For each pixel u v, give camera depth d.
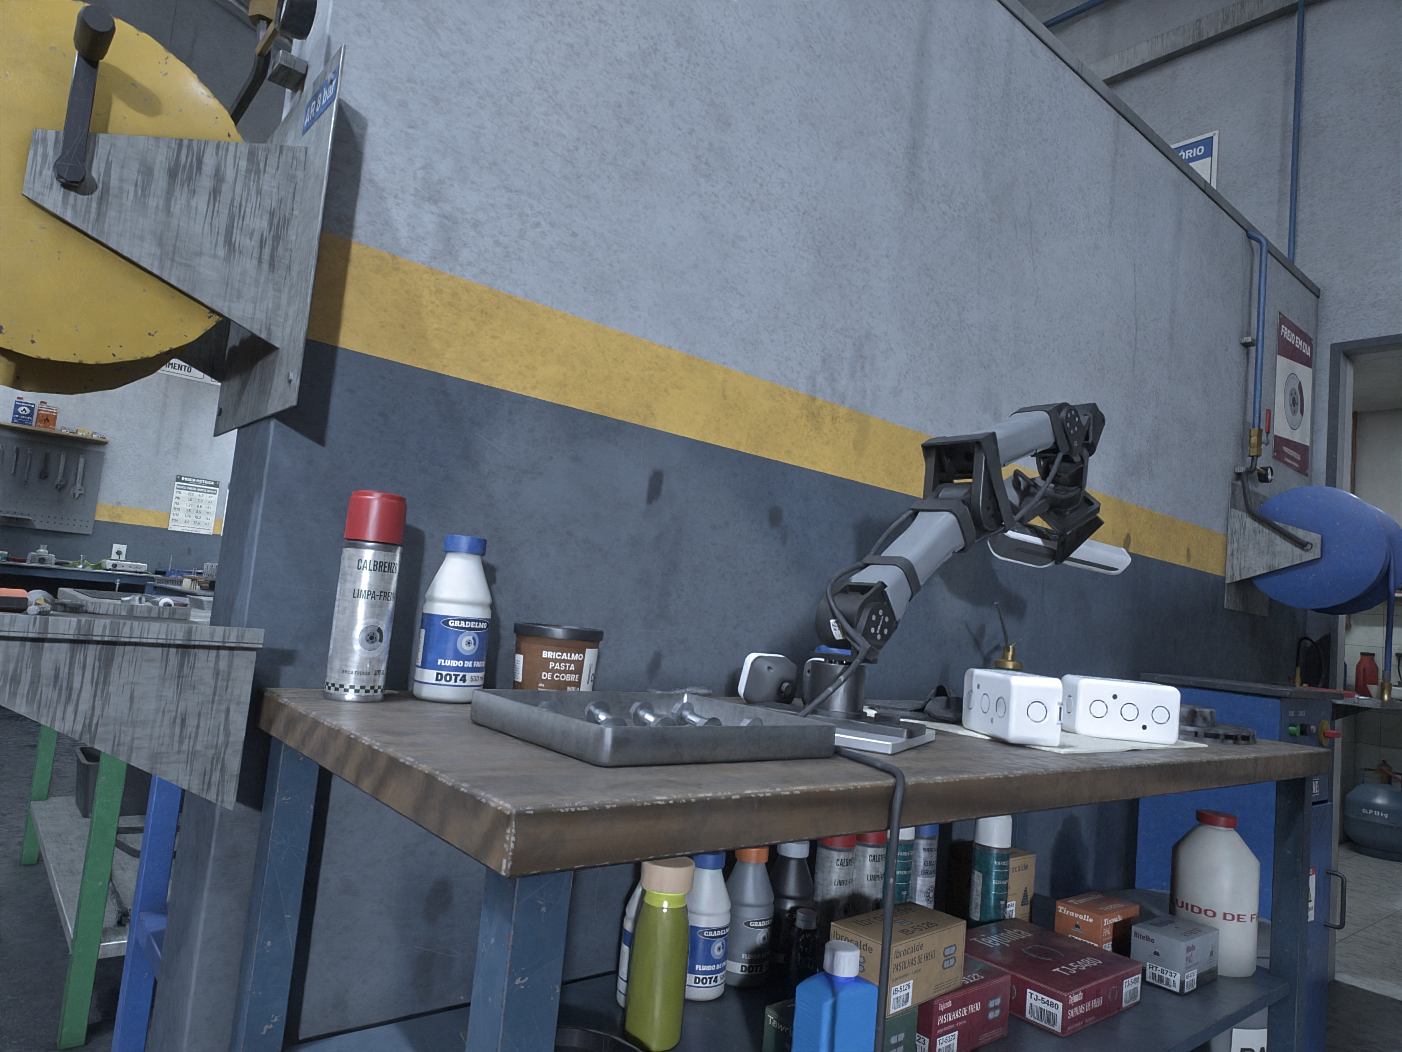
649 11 1.252
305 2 0.904
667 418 1.268
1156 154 2.294
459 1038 0.960
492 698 0.779
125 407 6.550
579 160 1.176
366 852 0.993
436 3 1.051
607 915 1.198
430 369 1.043
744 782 0.645
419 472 1.034
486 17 1.092
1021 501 1.316
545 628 0.997
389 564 0.893
